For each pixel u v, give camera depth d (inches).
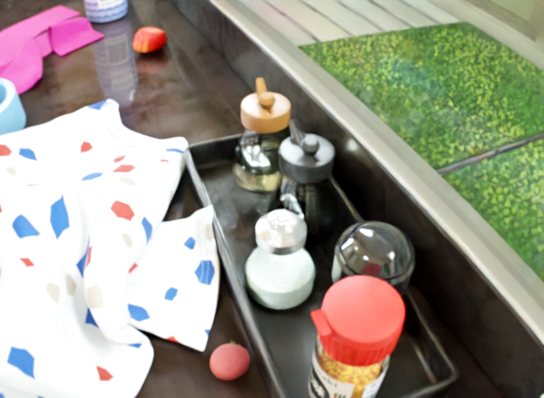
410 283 14.38
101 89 22.05
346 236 11.49
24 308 11.06
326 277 14.25
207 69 23.20
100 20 27.52
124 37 26.09
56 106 21.13
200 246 14.50
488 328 11.62
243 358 11.71
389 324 8.91
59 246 14.10
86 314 13.22
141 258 14.73
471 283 11.86
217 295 13.65
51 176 17.27
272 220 12.24
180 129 19.69
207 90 21.81
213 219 14.52
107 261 12.56
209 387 12.01
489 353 11.80
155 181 15.60
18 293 12.43
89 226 14.16
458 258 12.10
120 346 12.55
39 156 17.61
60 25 25.23
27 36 26.87
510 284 10.91
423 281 13.90
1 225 12.47
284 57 18.42
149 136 19.37
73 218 14.62
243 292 12.70
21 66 23.52
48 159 17.64
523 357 10.57
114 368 11.94
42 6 30.76
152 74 22.93
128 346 12.54
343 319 9.00
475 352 12.37
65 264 13.94
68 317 12.43
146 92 21.75
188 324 13.10
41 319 11.03
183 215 16.29
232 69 23.18
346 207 15.12
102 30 26.95
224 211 16.11
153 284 14.06
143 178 15.40
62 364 10.85
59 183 14.51
